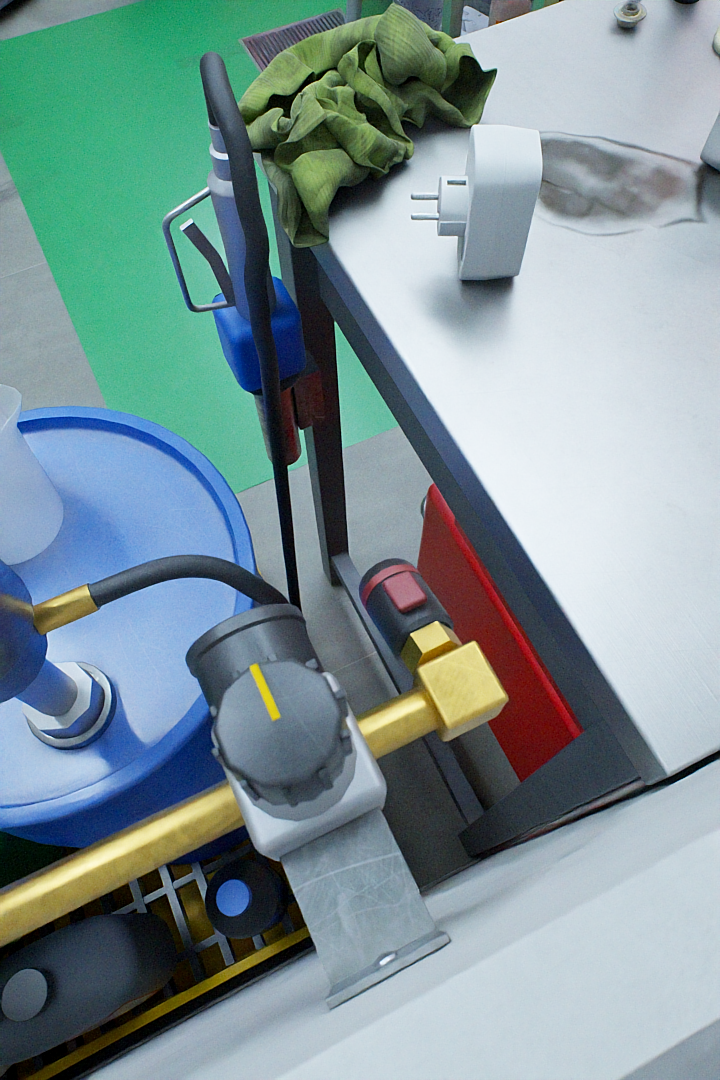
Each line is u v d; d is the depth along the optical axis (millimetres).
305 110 524
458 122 606
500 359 512
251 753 183
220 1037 322
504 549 482
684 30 658
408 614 275
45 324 1706
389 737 252
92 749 616
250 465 1534
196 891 1191
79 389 1626
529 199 471
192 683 638
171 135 1968
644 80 632
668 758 398
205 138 1960
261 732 185
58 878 235
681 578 441
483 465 477
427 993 139
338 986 213
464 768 1271
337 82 582
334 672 1347
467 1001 138
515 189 463
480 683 253
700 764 458
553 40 658
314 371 773
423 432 632
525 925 159
